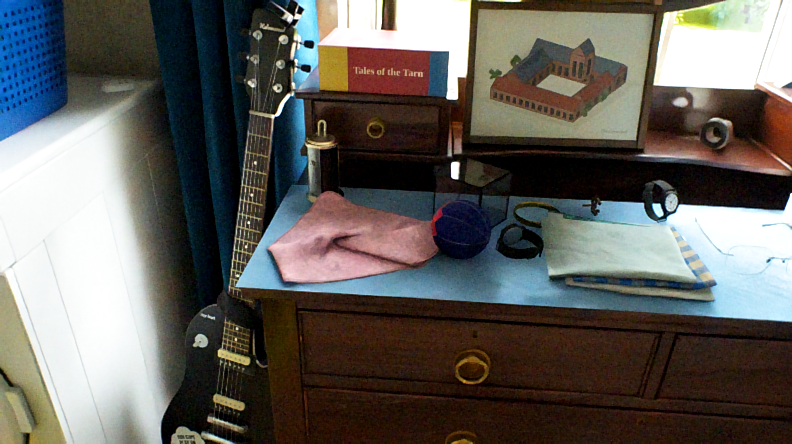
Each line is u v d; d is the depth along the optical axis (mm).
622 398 748
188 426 1211
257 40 982
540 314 675
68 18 1226
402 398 776
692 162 930
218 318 1131
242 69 1113
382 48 840
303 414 804
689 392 735
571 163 1048
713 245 742
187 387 1189
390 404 783
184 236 1388
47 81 976
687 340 697
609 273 691
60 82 1069
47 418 934
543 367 733
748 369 711
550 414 771
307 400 787
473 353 725
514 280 709
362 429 810
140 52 1250
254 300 1096
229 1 1047
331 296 684
